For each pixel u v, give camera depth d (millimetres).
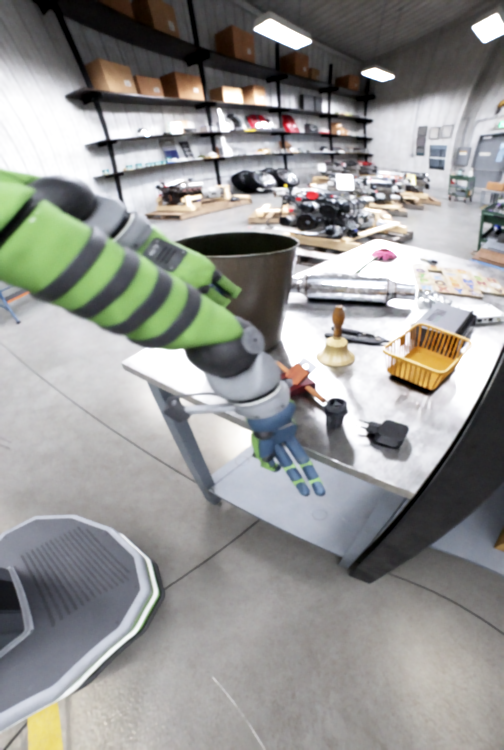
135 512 1438
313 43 7259
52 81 4315
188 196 5677
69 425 1906
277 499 1290
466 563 1074
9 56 4013
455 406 692
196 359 379
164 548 1282
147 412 1966
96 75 4390
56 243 220
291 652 887
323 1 6125
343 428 674
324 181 9198
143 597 879
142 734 803
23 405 2065
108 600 861
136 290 279
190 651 904
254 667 864
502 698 815
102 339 2635
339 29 7016
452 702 807
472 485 442
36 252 215
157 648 915
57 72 4319
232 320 361
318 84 7354
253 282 722
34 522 1111
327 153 9478
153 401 2037
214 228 5055
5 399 2123
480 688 823
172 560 1231
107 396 2095
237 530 1354
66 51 4333
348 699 810
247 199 6544
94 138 4995
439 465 1529
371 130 9929
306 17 6424
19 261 213
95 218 316
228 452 1709
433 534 587
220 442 1764
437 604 963
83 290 254
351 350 873
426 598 985
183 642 926
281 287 760
